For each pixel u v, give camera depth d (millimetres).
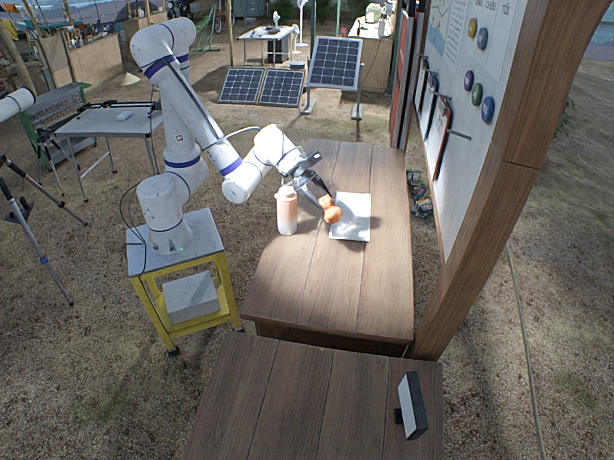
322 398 870
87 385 1538
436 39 1201
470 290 767
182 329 1641
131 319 1892
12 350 1619
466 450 1375
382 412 839
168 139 1263
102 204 2718
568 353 1740
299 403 858
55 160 3120
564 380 1607
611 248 2485
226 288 1565
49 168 3118
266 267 1219
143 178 3020
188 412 1510
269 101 4335
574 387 1566
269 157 1184
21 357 1594
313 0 4029
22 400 1415
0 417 1346
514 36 487
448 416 1520
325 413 838
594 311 1971
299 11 11668
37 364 1578
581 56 393
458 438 1427
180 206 1340
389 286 1169
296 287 1156
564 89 432
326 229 1380
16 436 1290
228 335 1006
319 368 938
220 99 4409
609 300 2041
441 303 817
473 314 1999
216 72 5580
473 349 1812
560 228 2669
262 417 823
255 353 966
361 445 771
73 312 1881
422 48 1663
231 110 4207
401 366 944
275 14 4767
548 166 3547
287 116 4079
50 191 2871
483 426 1461
